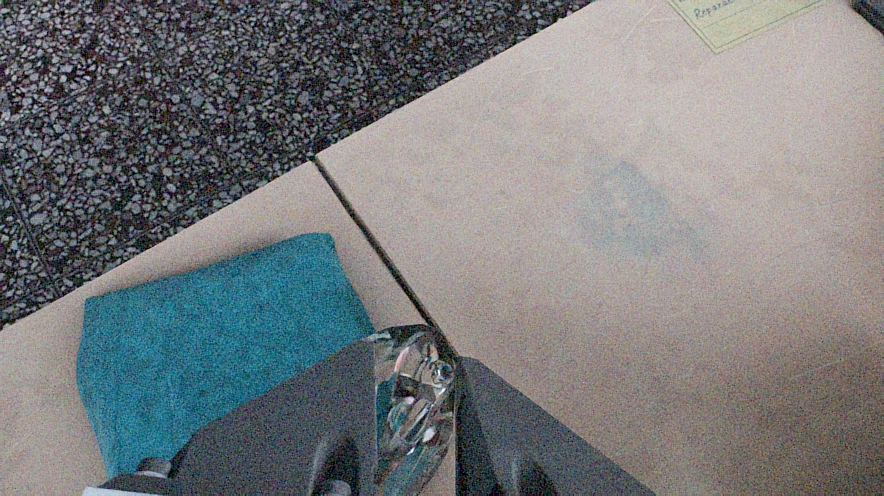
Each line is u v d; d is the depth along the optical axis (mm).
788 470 456
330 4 1635
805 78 597
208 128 1481
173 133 1475
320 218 538
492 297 509
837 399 476
